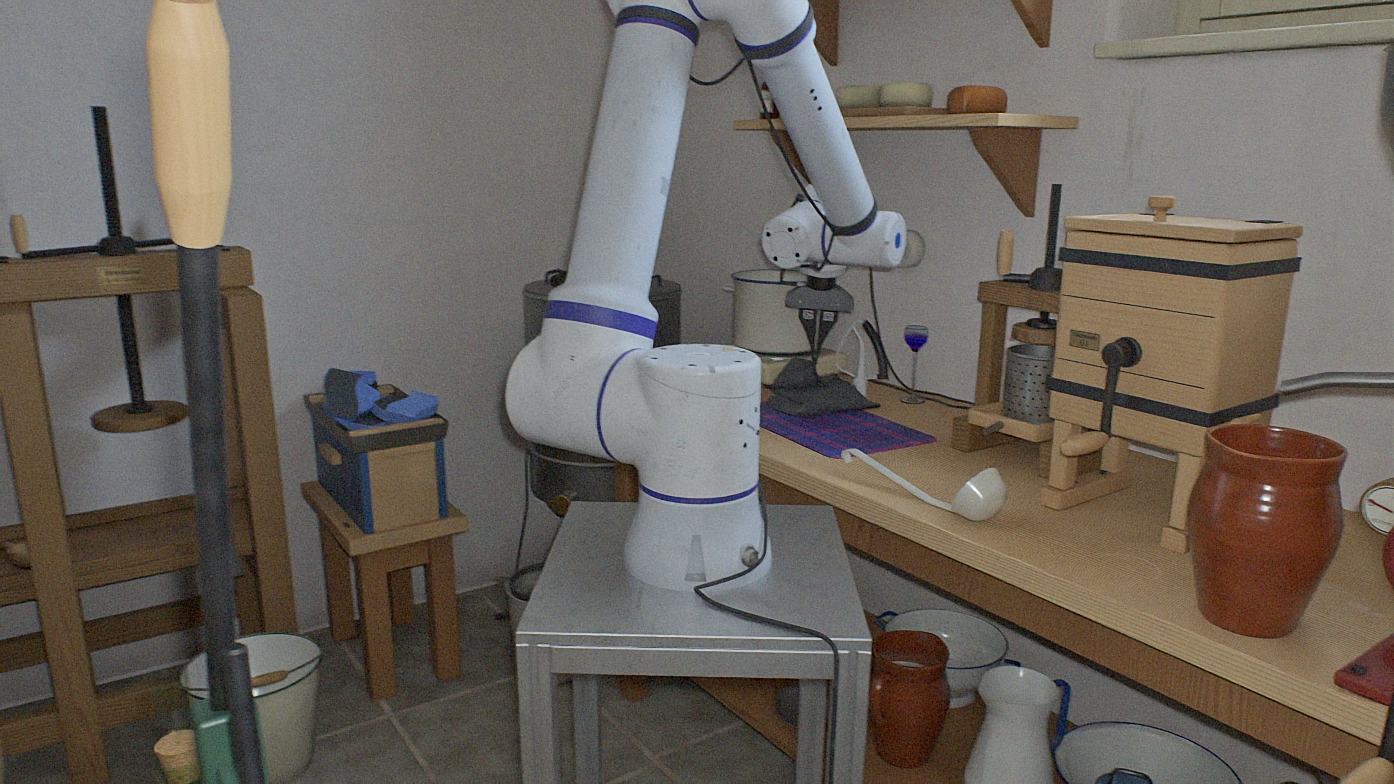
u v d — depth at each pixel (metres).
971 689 1.940
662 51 1.323
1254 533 1.042
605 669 1.122
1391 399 1.423
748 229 2.659
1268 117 1.512
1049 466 1.610
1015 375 1.676
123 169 2.237
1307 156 1.473
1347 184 1.433
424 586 2.903
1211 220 1.350
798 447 1.785
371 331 2.651
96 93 2.175
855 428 1.900
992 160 1.796
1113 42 1.685
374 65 2.508
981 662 2.062
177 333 2.377
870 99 2.011
